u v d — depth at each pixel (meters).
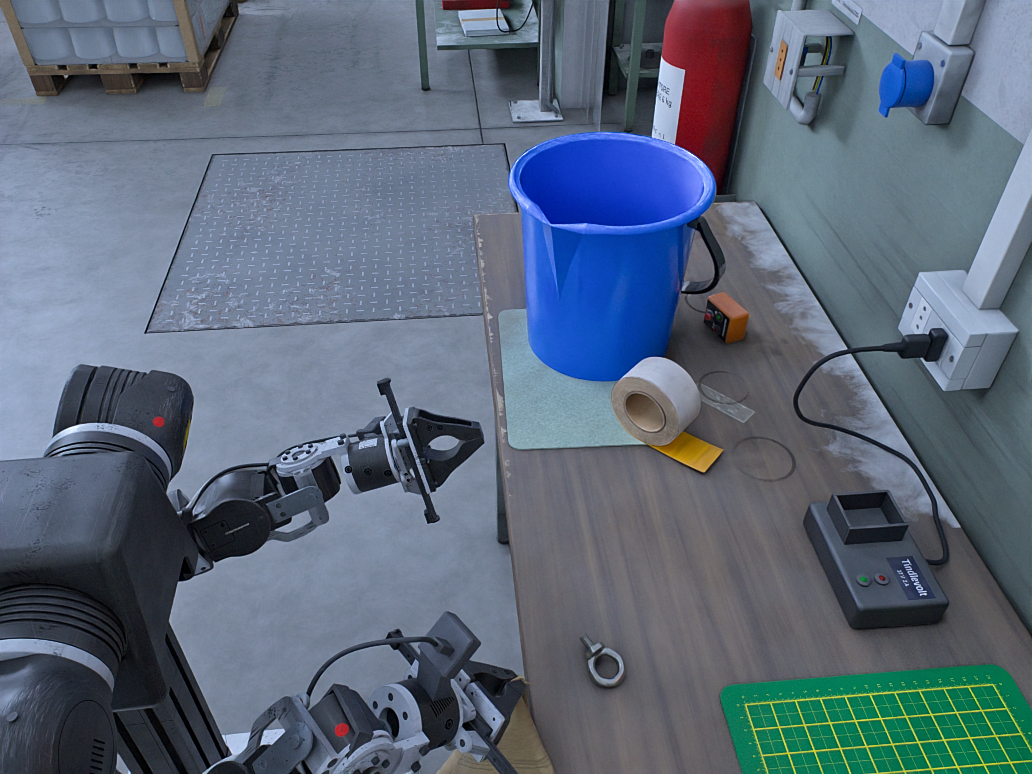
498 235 1.516
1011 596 0.951
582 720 0.832
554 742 0.815
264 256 3.117
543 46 3.857
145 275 3.019
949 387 0.955
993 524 0.974
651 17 4.069
